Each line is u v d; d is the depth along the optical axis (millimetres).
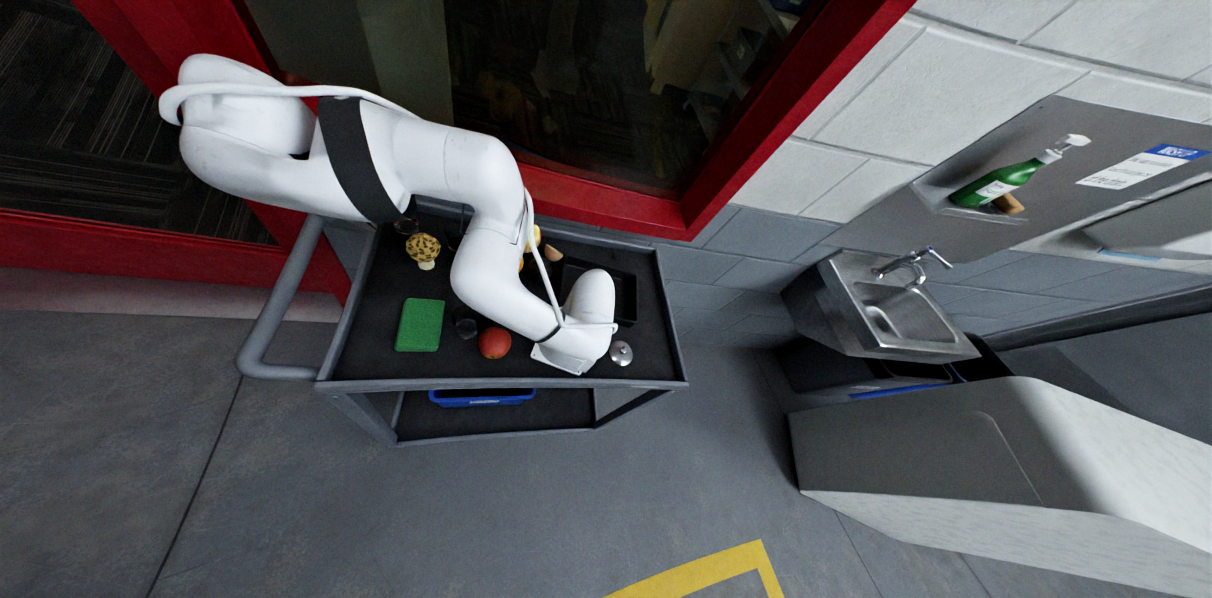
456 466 1318
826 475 1661
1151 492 1154
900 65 757
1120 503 1101
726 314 1711
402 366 650
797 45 786
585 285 551
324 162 357
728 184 934
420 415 1212
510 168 390
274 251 1251
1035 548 1402
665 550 1440
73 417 1147
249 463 1177
